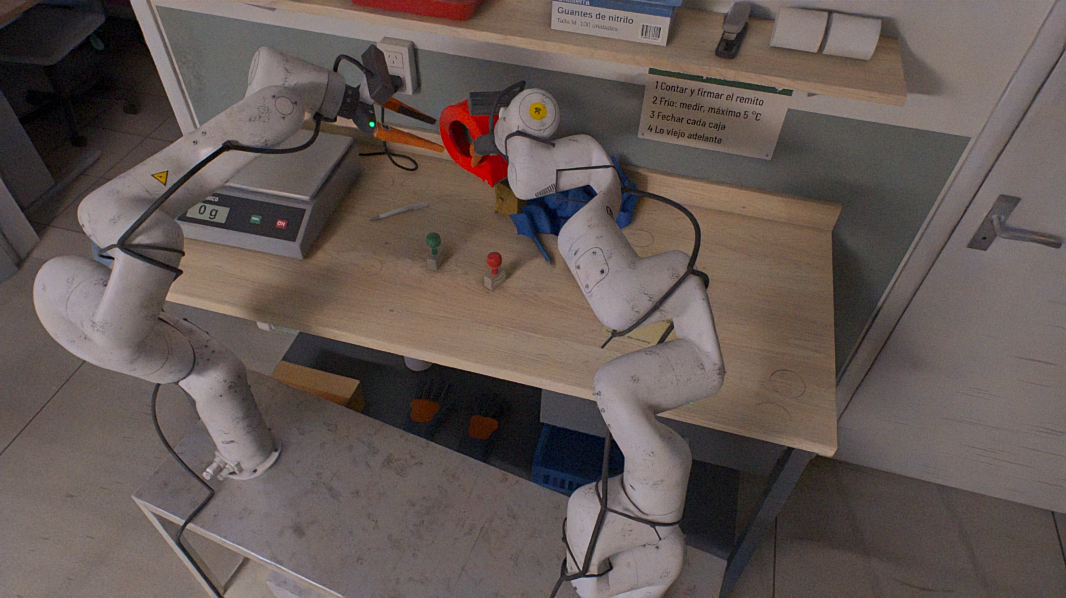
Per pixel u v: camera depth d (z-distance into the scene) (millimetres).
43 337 2551
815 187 1608
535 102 1007
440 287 1498
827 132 1507
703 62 1252
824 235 1646
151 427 2309
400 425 2129
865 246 1684
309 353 2306
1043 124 1385
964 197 1519
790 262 1581
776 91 1471
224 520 1342
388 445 1461
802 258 1591
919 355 1885
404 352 1398
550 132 1018
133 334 949
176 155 984
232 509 1357
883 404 2052
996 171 1475
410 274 1522
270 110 1012
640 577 998
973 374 1882
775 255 1595
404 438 1473
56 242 2886
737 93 1496
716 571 1301
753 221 1673
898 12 1309
